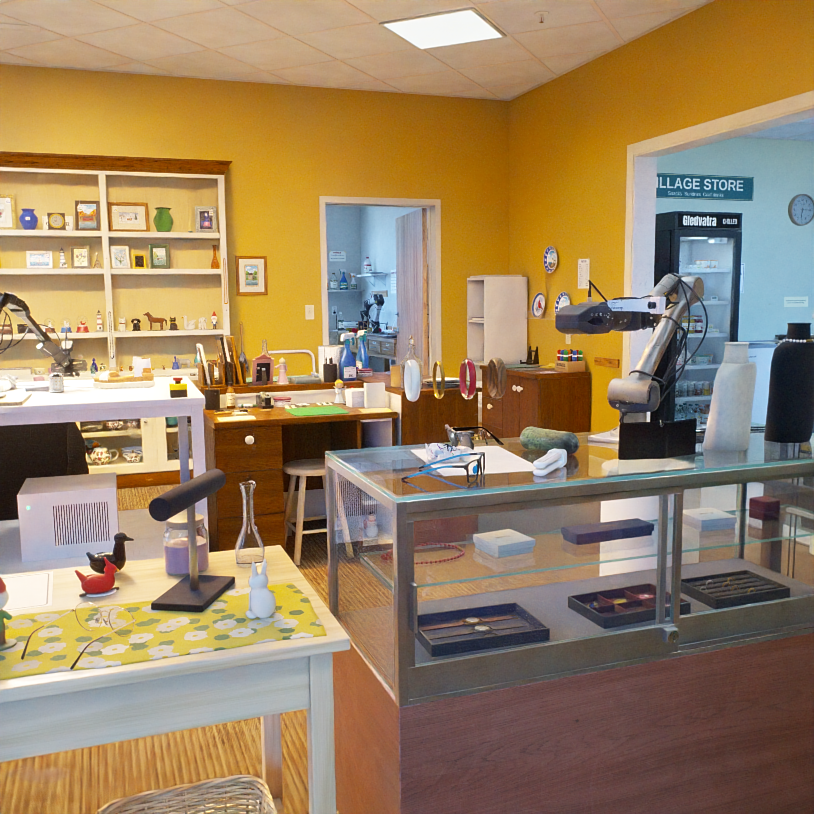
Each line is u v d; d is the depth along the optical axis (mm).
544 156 6582
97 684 1281
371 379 4866
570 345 6373
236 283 6484
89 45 5412
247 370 6554
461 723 1593
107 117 6062
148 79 6123
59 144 5980
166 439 6457
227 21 4991
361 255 11247
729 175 7896
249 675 1392
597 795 1720
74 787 2291
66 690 1267
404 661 1538
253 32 5202
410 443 4275
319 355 4830
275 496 4084
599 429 6063
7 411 3211
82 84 5983
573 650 1667
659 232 7127
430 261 7108
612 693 1702
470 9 4792
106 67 5926
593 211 5980
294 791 2260
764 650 1823
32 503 3496
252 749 2474
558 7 4819
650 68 5290
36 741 1291
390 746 1606
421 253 7178
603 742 1709
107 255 5972
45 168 5771
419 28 5124
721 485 1772
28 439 4478
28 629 1460
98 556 1744
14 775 2353
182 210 6298
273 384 4647
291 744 2499
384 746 1643
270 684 1406
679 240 6961
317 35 5276
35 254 5910
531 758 1655
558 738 1671
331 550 1975
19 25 5008
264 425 4005
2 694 1237
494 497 1559
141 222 6178
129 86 6086
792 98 4220
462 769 1606
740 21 4545
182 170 6060
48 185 5977
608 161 5774
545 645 1644
